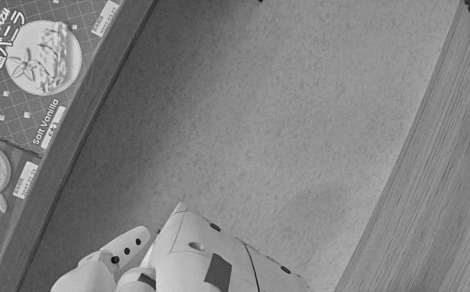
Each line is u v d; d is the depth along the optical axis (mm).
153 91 473
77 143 246
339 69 566
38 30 322
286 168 555
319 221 590
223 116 510
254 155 534
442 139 555
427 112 608
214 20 488
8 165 328
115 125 462
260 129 532
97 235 471
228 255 134
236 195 532
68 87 339
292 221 572
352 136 591
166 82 477
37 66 327
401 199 579
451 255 457
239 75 511
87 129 247
